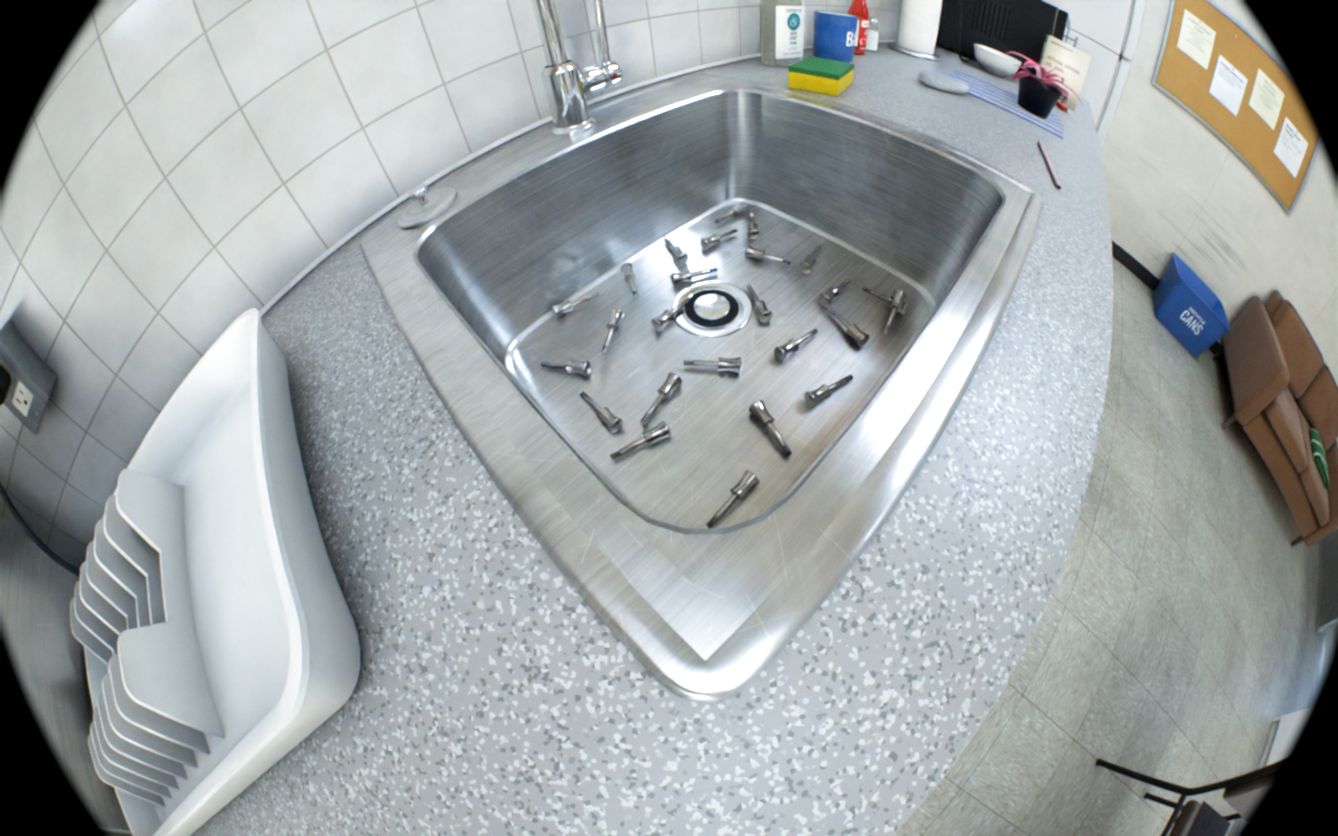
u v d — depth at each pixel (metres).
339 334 0.255
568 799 0.107
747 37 0.518
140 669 0.062
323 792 0.095
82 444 0.127
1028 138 0.380
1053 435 0.159
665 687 0.129
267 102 0.185
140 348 0.184
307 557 0.135
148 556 0.127
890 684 0.119
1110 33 0.485
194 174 0.163
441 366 0.215
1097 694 0.600
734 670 0.127
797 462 0.350
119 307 0.144
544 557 0.158
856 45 0.579
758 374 0.401
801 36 0.476
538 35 0.337
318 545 0.152
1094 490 0.930
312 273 0.325
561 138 0.382
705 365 0.404
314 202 0.290
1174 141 0.733
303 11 0.148
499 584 0.153
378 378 0.223
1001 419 0.168
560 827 0.100
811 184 0.475
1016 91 0.571
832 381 0.389
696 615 0.140
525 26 0.319
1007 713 0.673
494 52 0.321
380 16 0.209
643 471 0.360
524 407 0.195
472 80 0.329
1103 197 0.298
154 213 0.143
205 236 0.207
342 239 0.339
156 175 0.125
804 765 0.108
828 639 0.131
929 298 0.436
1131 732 0.471
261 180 0.229
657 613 0.141
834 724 0.114
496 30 0.302
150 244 0.154
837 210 0.473
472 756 0.115
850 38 0.494
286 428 0.184
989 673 0.112
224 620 0.133
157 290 0.181
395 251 0.301
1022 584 0.127
